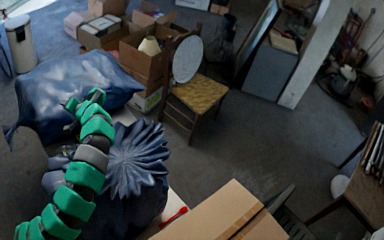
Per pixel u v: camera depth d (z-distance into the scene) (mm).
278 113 2959
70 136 1362
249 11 4947
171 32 2406
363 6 4649
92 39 2522
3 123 2081
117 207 758
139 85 1566
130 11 3962
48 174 755
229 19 2834
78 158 573
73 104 776
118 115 1535
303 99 3267
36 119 1144
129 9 4009
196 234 631
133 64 2196
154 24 2434
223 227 653
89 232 692
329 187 2372
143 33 2364
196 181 2170
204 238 624
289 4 5421
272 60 2670
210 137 2518
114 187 760
